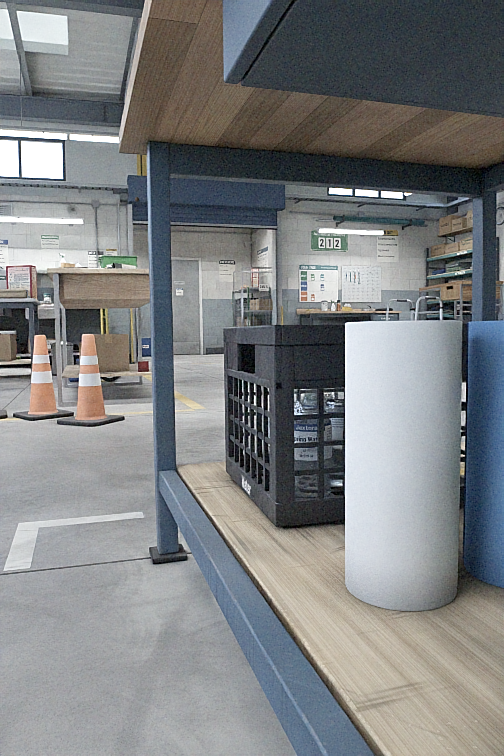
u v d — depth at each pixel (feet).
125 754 2.006
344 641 1.633
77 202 29.045
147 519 4.642
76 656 2.645
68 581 3.471
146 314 39.466
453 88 1.881
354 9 1.407
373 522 1.823
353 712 1.331
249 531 2.569
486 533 1.979
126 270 12.153
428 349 1.737
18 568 3.665
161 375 3.701
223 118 3.229
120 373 12.480
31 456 7.120
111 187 28.645
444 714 1.301
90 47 23.885
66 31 23.301
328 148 3.789
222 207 30.651
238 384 3.212
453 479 1.818
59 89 27.987
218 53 2.461
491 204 4.319
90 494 5.390
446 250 33.069
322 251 32.997
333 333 2.553
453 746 1.196
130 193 28.795
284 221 32.228
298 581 2.040
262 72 1.757
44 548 4.018
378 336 1.770
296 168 3.876
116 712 2.240
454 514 1.835
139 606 3.143
